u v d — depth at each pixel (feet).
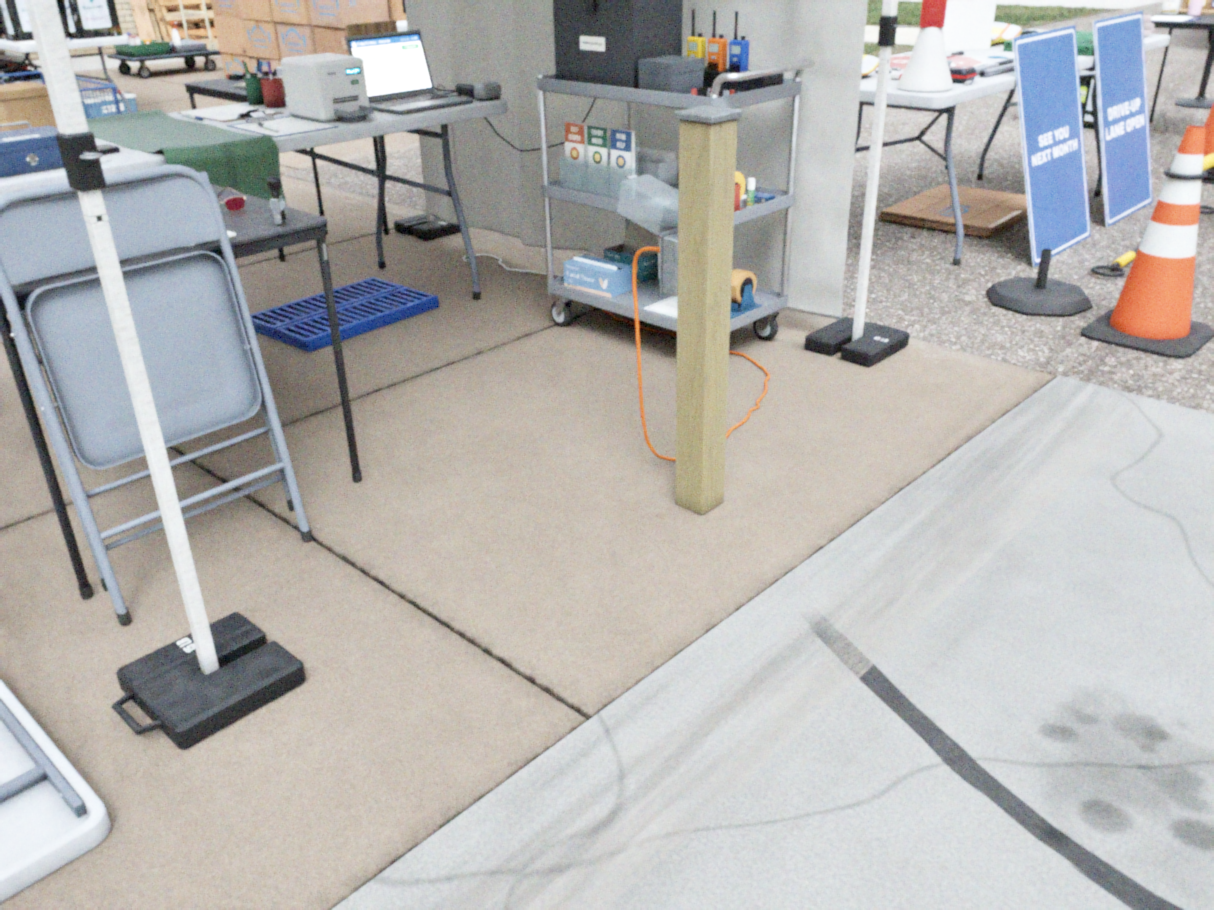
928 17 12.215
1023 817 5.559
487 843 5.466
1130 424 9.770
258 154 10.316
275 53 29.115
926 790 5.741
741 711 6.335
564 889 5.198
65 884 5.294
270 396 7.757
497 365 11.369
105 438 7.030
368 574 7.797
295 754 6.081
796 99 10.585
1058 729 6.152
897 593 7.407
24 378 6.752
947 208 16.329
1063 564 7.700
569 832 5.521
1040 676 6.579
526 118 13.661
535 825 5.568
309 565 7.875
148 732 6.275
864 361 11.102
